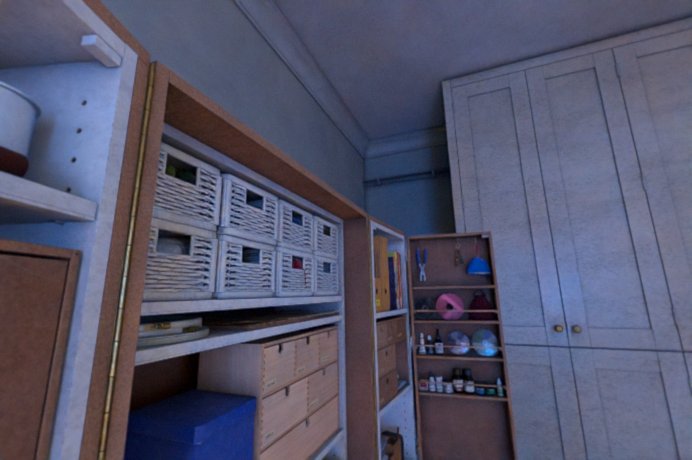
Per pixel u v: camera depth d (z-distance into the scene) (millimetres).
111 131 311
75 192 300
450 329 1417
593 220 1531
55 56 325
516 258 1628
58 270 262
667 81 1524
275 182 752
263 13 1424
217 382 697
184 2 1046
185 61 1026
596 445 1364
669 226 1411
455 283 1450
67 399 259
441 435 1343
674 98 1500
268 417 670
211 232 564
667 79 1526
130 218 329
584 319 1464
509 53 1759
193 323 536
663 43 1554
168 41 971
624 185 1504
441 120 2435
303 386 813
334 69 1862
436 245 1508
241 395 652
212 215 575
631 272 1437
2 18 280
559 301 1515
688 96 1481
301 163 1707
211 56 1140
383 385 1105
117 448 299
